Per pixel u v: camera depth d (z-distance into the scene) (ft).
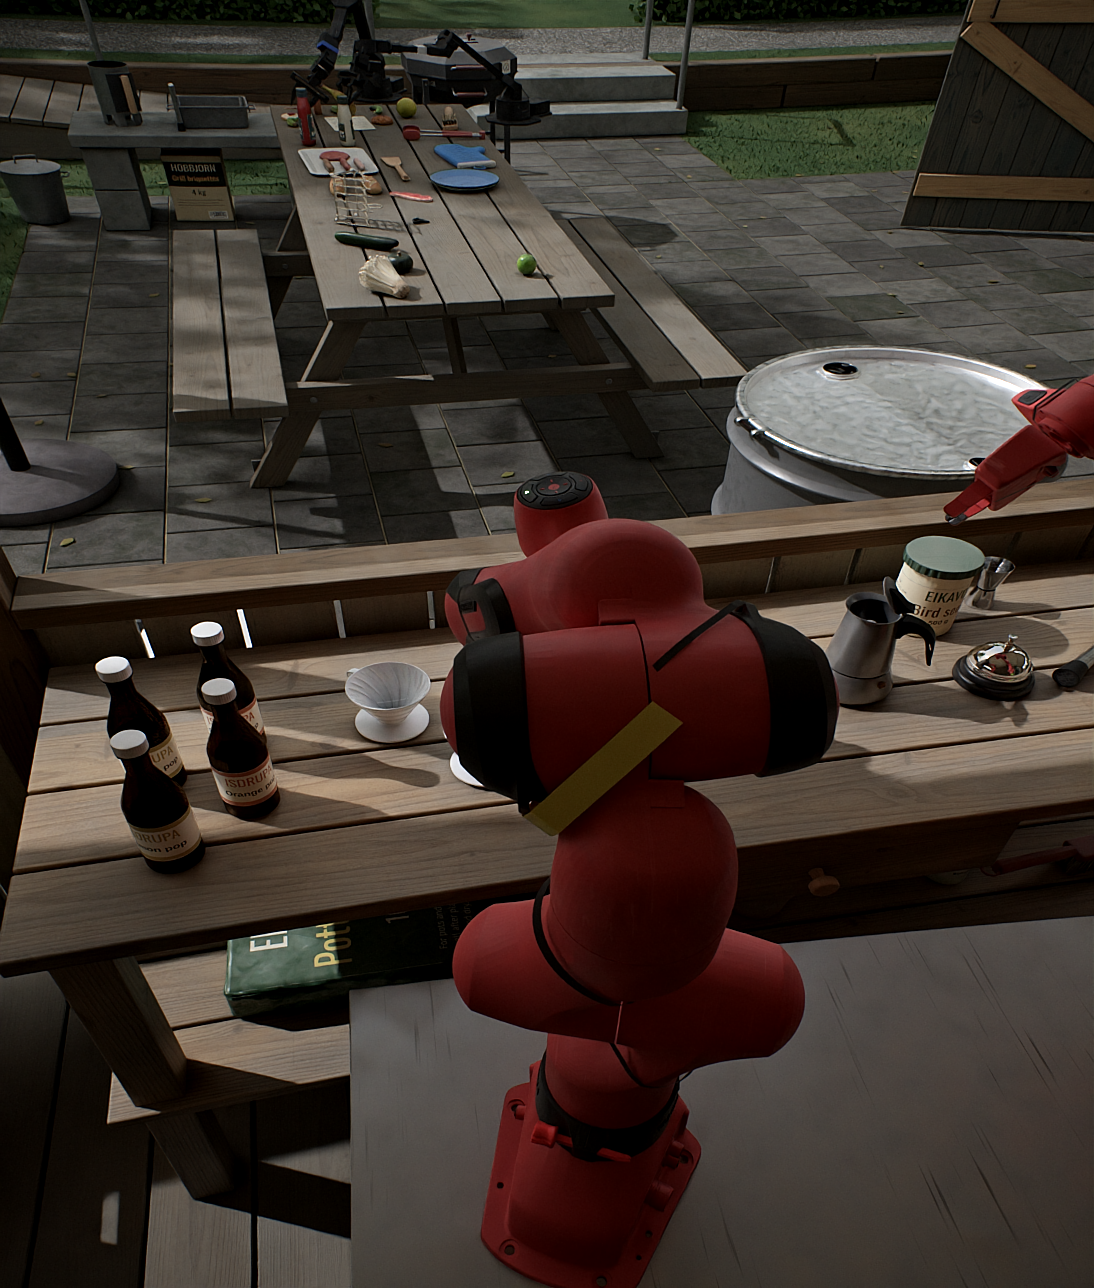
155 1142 5.757
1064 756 4.439
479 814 4.095
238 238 13.070
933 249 17.552
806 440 6.755
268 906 3.737
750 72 24.296
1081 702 4.715
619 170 20.836
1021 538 5.606
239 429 12.147
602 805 1.943
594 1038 2.618
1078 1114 3.557
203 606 4.677
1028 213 17.941
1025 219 18.012
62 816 4.049
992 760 4.408
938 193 17.815
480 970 2.587
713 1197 3.308
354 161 12.289
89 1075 6.036
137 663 4.764
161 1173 5.636
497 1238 3.179
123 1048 4.245
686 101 24.437
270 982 4.809
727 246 17.552
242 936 3.733
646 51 24.064
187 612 4.685
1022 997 3.881
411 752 4.356
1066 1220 3.306
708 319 15.113
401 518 10.739
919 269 16.826
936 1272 3.180
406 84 23.028
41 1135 5.786
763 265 16.873
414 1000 3.795
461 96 16.267
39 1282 5.266
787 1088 3.580
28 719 4.974
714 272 16.598
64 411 12.338
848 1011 3.809
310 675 4.727
